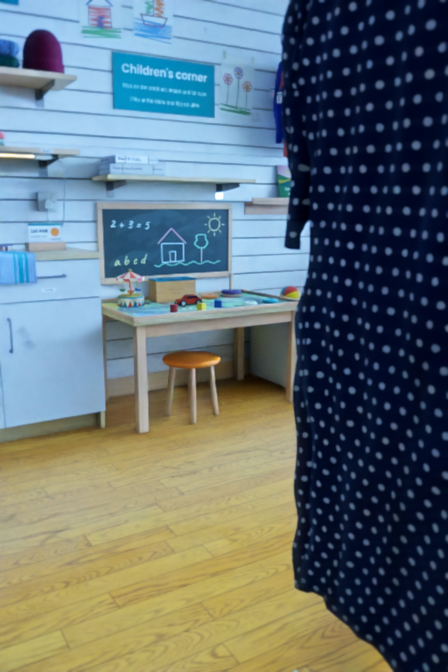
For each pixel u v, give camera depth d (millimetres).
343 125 697
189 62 3016
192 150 3117
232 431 2630
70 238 2869
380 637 723
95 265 2505
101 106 2836
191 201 3178
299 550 864
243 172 3296
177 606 1455
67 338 2497
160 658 1282
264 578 1568
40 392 2477
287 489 2076
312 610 1440
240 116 3224
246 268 3414
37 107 2689
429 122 592
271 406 2969
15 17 2577
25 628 1374
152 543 1736
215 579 1564
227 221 3286
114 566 1621
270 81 3284
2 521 1856
